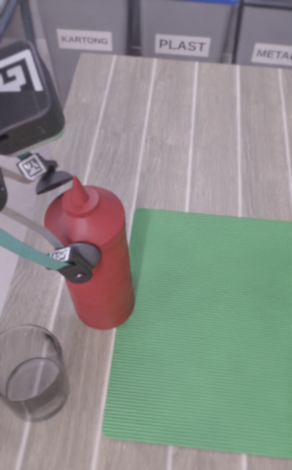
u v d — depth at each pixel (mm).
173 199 718
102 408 538
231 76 896
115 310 555
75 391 549
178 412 534
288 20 1461
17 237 1561
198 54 1606
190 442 516
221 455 513
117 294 530
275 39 1520
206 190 730
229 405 540
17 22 2048
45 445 514
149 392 547
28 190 1679
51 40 1596
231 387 552
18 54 264
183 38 1560
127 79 883
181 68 906
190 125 814
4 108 256
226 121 822
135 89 867
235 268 646
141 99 851
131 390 547
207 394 547
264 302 617
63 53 1637
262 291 627
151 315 603
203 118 826
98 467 503
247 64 1612
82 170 748
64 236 441
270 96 864
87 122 813
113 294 525
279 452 513
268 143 793
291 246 669
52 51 1633
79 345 581
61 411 535
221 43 1566
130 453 512
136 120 818
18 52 264
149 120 819
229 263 651
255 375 561
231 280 635
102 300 526
